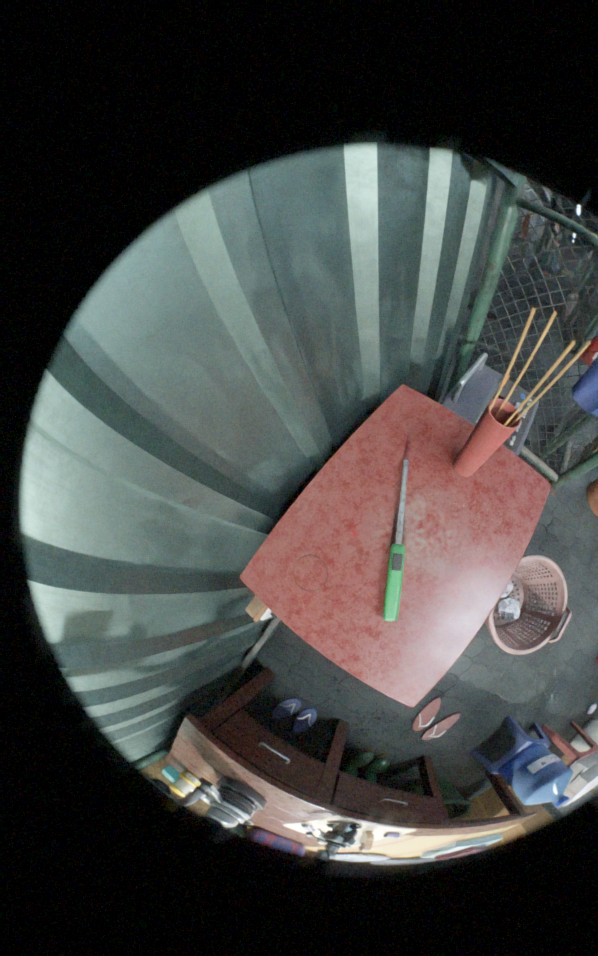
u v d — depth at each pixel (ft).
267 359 0.645
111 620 0.393
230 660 2.264
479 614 1.024
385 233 0.451
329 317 0.793
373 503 1.186
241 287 0.335
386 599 0.971
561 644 2.700
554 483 3.306
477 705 2.492
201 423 0.633
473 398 1.904
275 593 1.056
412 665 0.957
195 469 0.673
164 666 0.879
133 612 0.561
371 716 2.493
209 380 0.552
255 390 0.773
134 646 0.536
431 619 1.025
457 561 1.103
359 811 0.619
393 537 1.139
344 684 2.670
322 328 0.817
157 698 0.747
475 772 1.870
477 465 1.061
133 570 0.542
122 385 0.253
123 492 0.417
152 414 0.416
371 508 1.179
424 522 1.159
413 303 1.165
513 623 2.783
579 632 2.724
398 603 0.967
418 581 1.079
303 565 1.099
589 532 3.258
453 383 3.150
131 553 0.519
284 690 2.588
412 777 1.949
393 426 1.314
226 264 0.236
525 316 5.449
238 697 1.678
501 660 2.722
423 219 0.492
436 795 1.077
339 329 0.904
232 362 0.586
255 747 1.064
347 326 0.927
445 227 0.538
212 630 1.384
